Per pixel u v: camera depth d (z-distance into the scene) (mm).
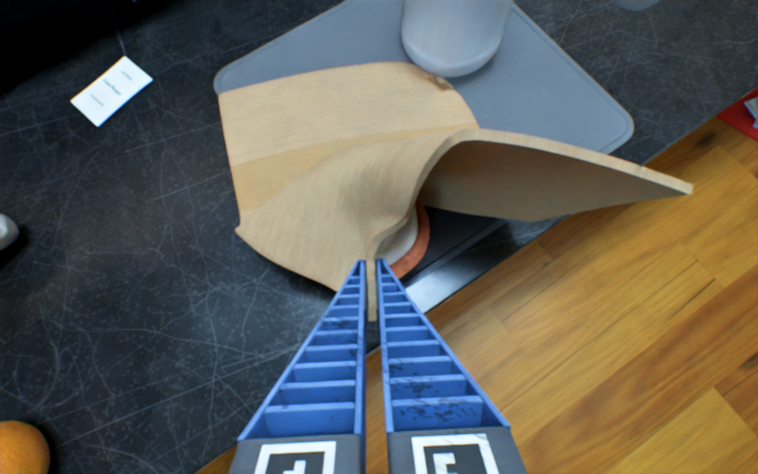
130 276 279
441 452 83
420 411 98
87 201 299
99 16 356
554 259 1138
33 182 307
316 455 84
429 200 246
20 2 366
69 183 305
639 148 289
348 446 86
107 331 268
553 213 211
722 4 324
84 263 284
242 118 307
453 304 1113
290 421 99
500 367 1056
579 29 324
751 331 1051
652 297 1091
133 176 304
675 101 299
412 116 299
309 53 328
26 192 304
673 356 1042
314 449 85
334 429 100
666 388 1020
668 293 1092
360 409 96
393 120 299
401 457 83
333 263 201
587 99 301
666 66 309
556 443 994
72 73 338
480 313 1102
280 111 307
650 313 1078
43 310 275
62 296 277
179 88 327
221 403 250
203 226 288
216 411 248
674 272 1109
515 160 153
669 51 313
